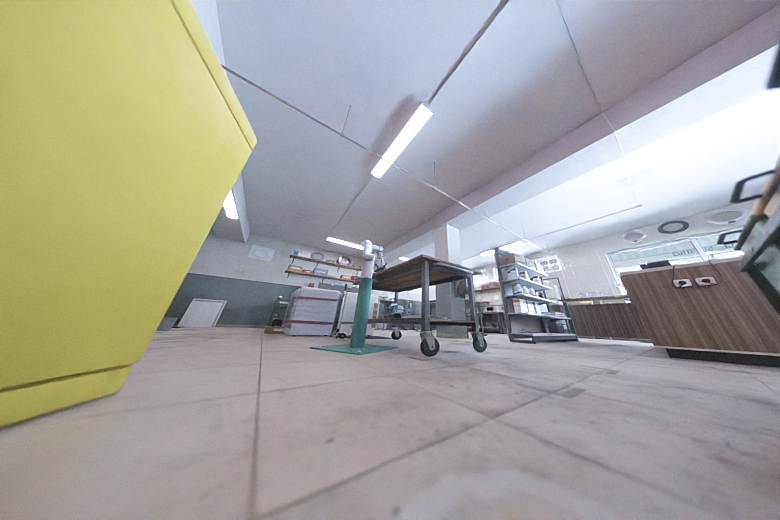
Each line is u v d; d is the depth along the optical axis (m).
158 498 0.197
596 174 2.925
